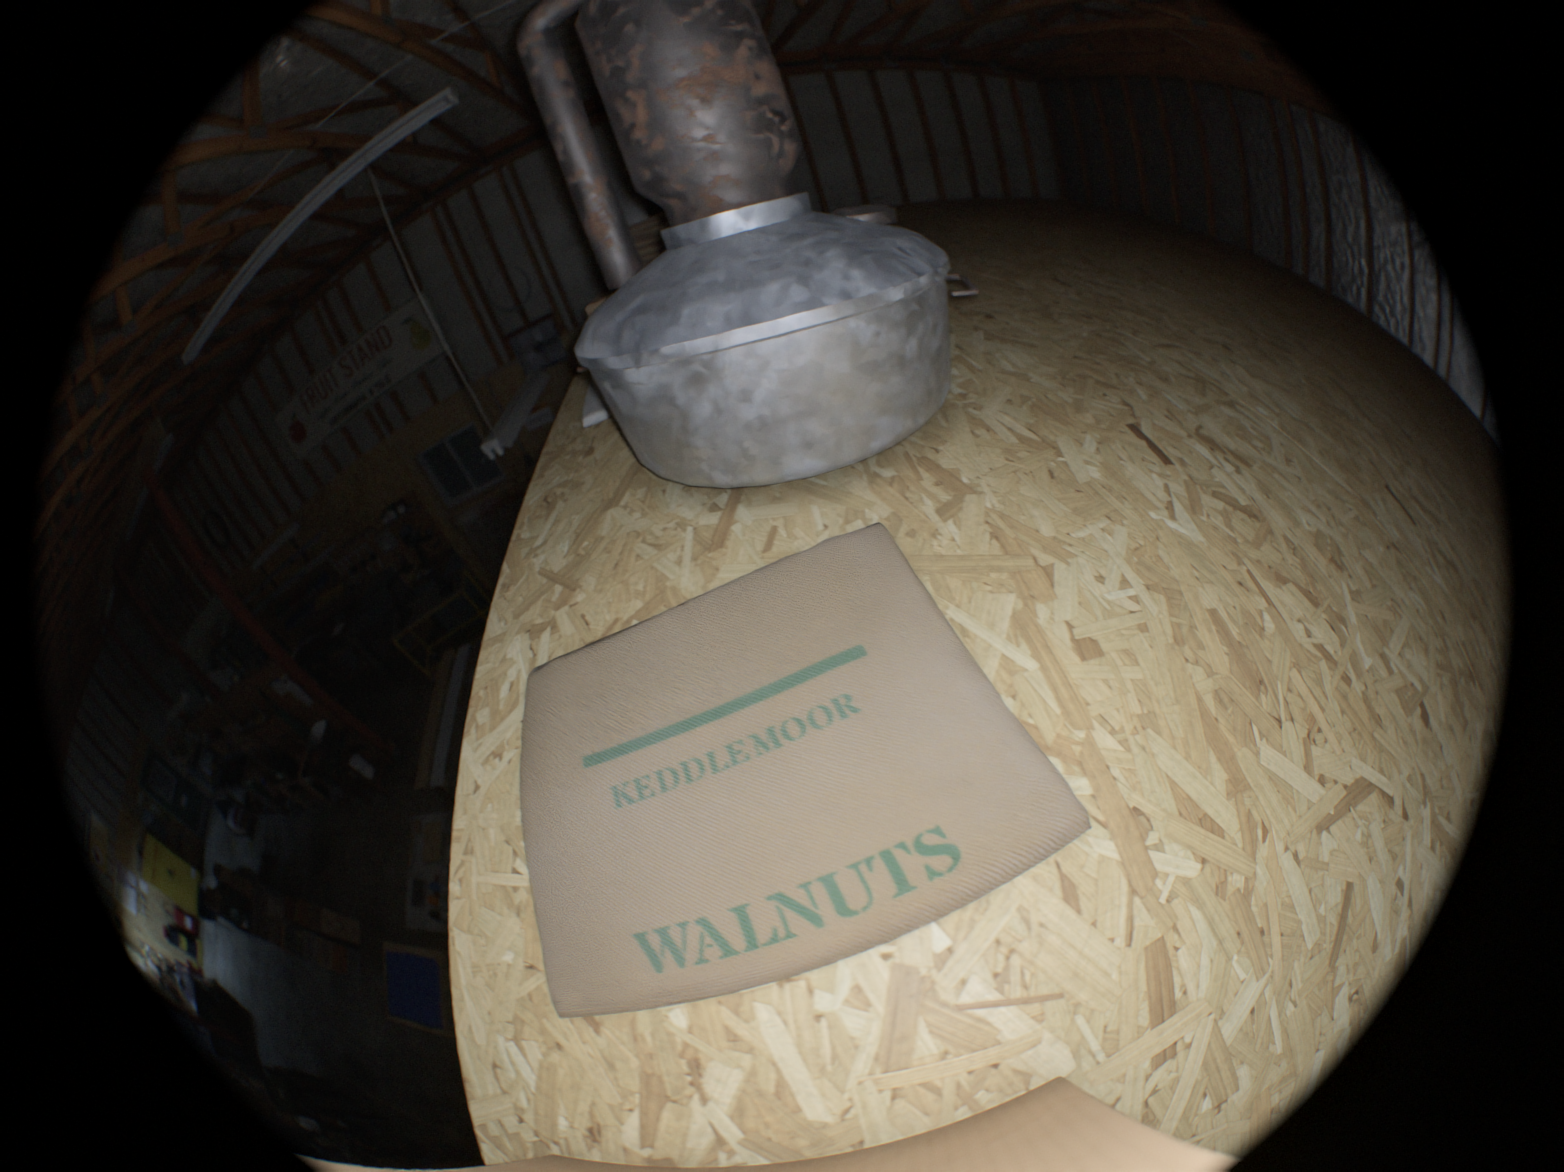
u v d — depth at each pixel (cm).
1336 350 57.6
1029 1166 5.8
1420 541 19.9
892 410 52.4
